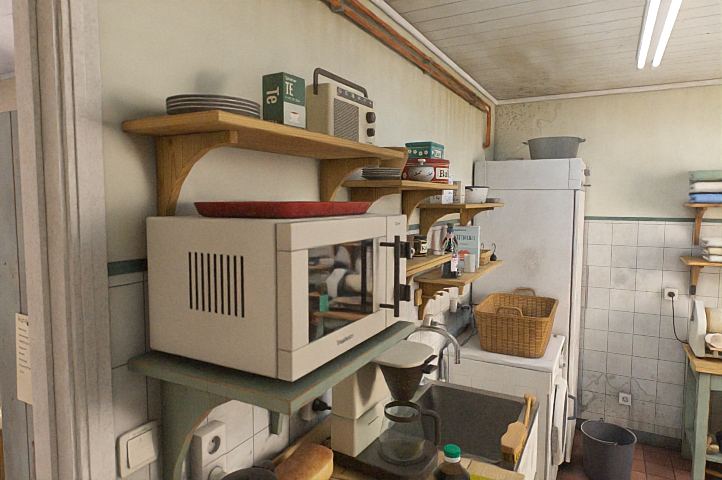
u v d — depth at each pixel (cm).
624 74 271.6
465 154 279.4
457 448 91.0
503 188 286.1
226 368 81.1
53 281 77.0
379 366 127.4
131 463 86.1
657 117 296.7
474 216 295.9
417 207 208.5
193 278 79.7
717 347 251.9
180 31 93.7
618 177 309.3
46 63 73.9
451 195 220.6
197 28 97.5
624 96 304.7
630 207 307.1
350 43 153.8
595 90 311.0
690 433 287.2
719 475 265.3
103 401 81.1
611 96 308.2
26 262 80.7
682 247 294.8
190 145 84.8
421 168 167.3
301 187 132.5
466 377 241.7
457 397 193.6
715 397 291.6
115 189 82.7
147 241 84.8
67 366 76.7
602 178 313.8
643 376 309.8
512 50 228.1
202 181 100.3
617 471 262.5
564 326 274.5
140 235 87.5
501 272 290.0
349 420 127.1
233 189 108.6
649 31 179.7
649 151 300.0
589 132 315.8
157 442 91.5
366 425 131.5
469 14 183.8
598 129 313.1
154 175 89.7
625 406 316.0
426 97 217.8
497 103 341.8
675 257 297.0
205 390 76.4
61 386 77.9
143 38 86.5
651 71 264.6
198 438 98.6
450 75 236.4
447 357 246.1
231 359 76.6
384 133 179.2
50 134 74.7
